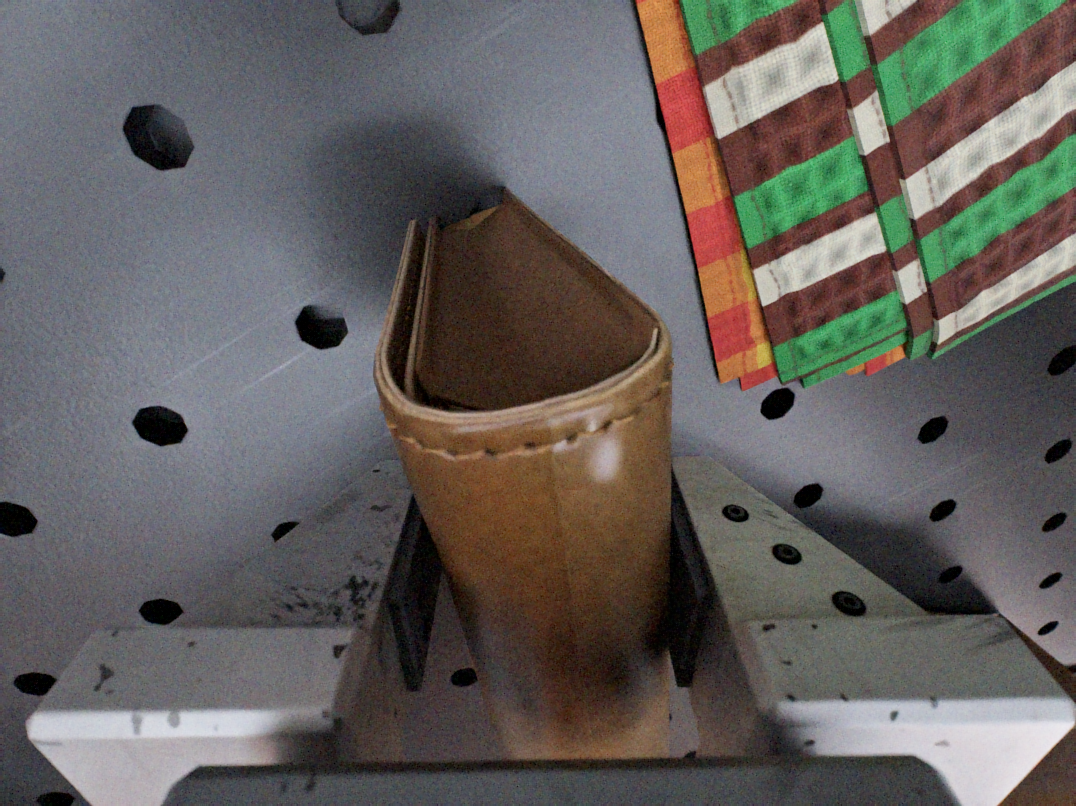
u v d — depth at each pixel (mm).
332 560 74
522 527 57
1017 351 197
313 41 112
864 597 68
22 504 150
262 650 58
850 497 219
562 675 72
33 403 137
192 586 176
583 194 139
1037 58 131
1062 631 318
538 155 132
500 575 62
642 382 54
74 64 107
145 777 56
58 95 109
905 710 53
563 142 131
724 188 143
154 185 119
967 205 147
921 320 167
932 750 55
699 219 145
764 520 80
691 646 76
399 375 70
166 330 135
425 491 59
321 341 149
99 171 116
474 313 94
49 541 158
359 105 119
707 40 121
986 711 53
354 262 136
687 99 130
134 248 125
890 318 167
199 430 150
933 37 124
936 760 56
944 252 153
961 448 218
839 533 229
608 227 144
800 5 119
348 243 133
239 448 155
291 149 121
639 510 62
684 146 135
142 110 117
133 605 175
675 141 134
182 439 150
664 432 62
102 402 141
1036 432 222
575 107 128
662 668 85
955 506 236
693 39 120
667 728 99
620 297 71
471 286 105
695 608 72
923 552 249
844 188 142
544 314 88
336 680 55
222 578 177
